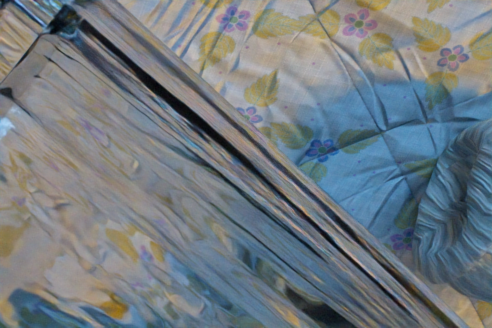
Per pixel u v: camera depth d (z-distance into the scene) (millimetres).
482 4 374
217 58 382
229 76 387
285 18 373
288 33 377
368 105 400
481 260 394
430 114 404
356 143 411
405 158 418
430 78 394
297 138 408
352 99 398
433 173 415
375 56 386
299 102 397
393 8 373
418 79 394
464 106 403
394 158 417
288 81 390
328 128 406
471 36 383
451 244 405
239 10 370
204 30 374
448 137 412
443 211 409
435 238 410
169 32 374
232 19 372
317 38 379
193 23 372
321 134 407
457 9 375
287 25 375
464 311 477
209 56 381
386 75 391
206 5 367
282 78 389
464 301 472
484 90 399
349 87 394
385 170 421
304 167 418
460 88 397
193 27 373
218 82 389
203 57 381
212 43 378
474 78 395
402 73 391
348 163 418
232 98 394
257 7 369
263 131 405
